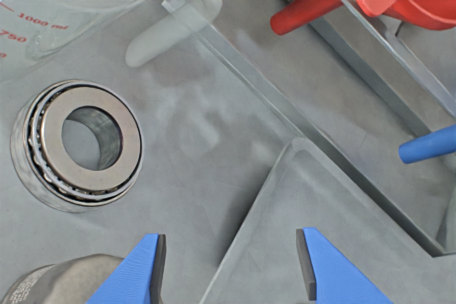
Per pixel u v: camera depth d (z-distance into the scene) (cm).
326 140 59.9
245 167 57.4
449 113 52.0
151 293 19.0
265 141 59.0
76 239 48.4
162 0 56.6
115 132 48.9
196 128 55.7
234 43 56.6
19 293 43.2
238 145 57.5
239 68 58.0
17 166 46.7
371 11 43.0
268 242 56.4
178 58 56.2
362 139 64.2
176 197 53.3
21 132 45.9
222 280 51.2
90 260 41.2
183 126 55.1
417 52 51.3
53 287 40.0
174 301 51.4
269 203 57.3
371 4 43.1
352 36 67.4
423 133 67.7
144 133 53.1
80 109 47.6
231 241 55.1
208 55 57.8
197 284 52.7
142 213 51.5
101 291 18.3
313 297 19.1
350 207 61.0
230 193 56.0
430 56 52.0
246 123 58.4
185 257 52.6
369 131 65.0
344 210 61.1
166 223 52.4
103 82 52.2
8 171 47.0
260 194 54.8
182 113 55.3
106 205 50.2
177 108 55.1
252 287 54.7
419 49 51.5
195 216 53.9
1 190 46.4
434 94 51.4
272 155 59.1
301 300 56.9
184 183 54.0
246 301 54.1
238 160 57.1
